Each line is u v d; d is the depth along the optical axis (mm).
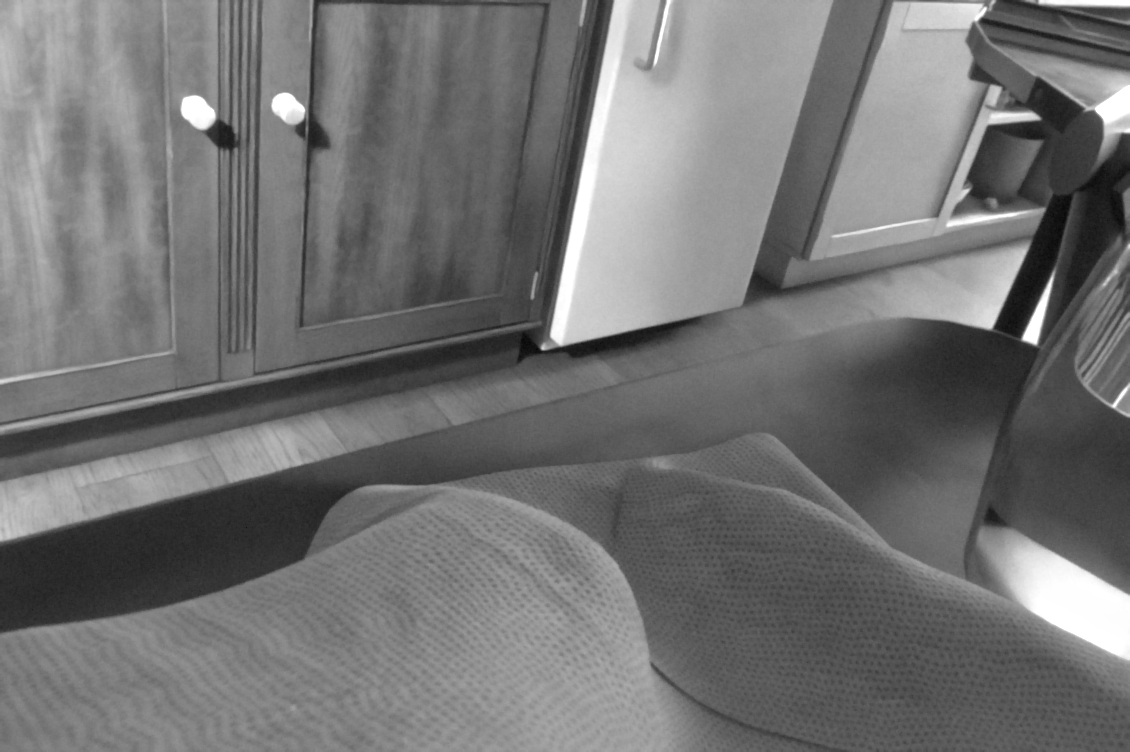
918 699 270
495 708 140
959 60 2234
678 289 1959
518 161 1595
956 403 438
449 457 326
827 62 2131
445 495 233
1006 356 462
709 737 255
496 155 1563
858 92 2091
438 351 1736
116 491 1405
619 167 1698
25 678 152
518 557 198
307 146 1367
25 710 142
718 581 300
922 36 2111
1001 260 2774
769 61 1781
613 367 1927
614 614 192
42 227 1216
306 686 144
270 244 1403
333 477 303
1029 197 2912
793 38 1788
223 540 284
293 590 182
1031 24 1575
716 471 358
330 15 1293
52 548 258
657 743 170
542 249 1715
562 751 138
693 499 315
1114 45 1562
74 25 1125
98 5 1129
